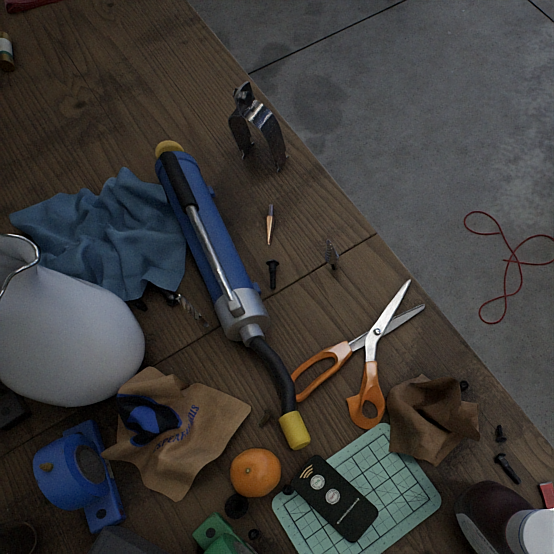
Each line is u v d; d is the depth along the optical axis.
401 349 0.634
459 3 2.169
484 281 1.673
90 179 0.721
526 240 1.726
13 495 0.561
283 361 0.625
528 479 0.578
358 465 0.577
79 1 0.855
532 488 0.574
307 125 1.904
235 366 0.621
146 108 0.771
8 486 0.565
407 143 1.881
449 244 1.723
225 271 0.601
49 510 0.556
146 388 0.531
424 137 1.893
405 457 0.581
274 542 0.549
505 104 1.961
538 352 1.583
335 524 0.545
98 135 0.750
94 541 0.546
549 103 1.967
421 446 0.532
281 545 0.548
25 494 0.562
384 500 0.563
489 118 1.934
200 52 0.817
